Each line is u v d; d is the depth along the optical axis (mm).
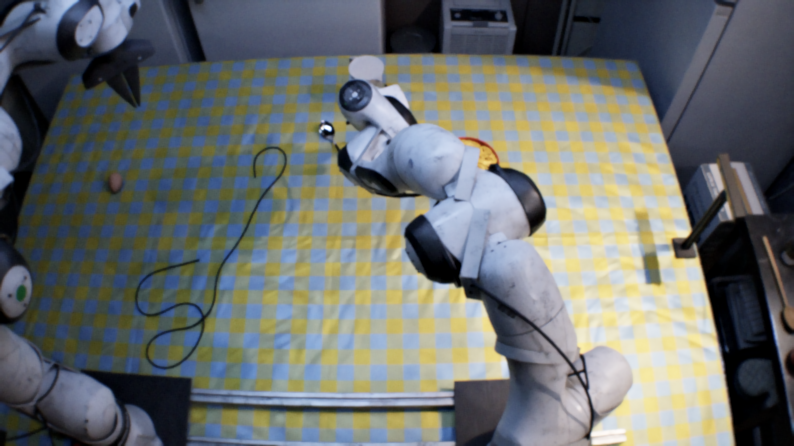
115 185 1534
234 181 1574
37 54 776
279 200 1542
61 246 1472
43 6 756
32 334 1339
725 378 1540
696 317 1362
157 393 1240
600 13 2460
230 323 1368
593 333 1350
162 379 1257
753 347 1568
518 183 855
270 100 1721
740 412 1484
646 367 1302
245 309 1387
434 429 1243
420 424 1249
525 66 1789
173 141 1648
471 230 832
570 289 1409
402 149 944
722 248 1596
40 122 2449
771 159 1955
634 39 1994
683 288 1404
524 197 846
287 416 1257
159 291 1409
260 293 1408
